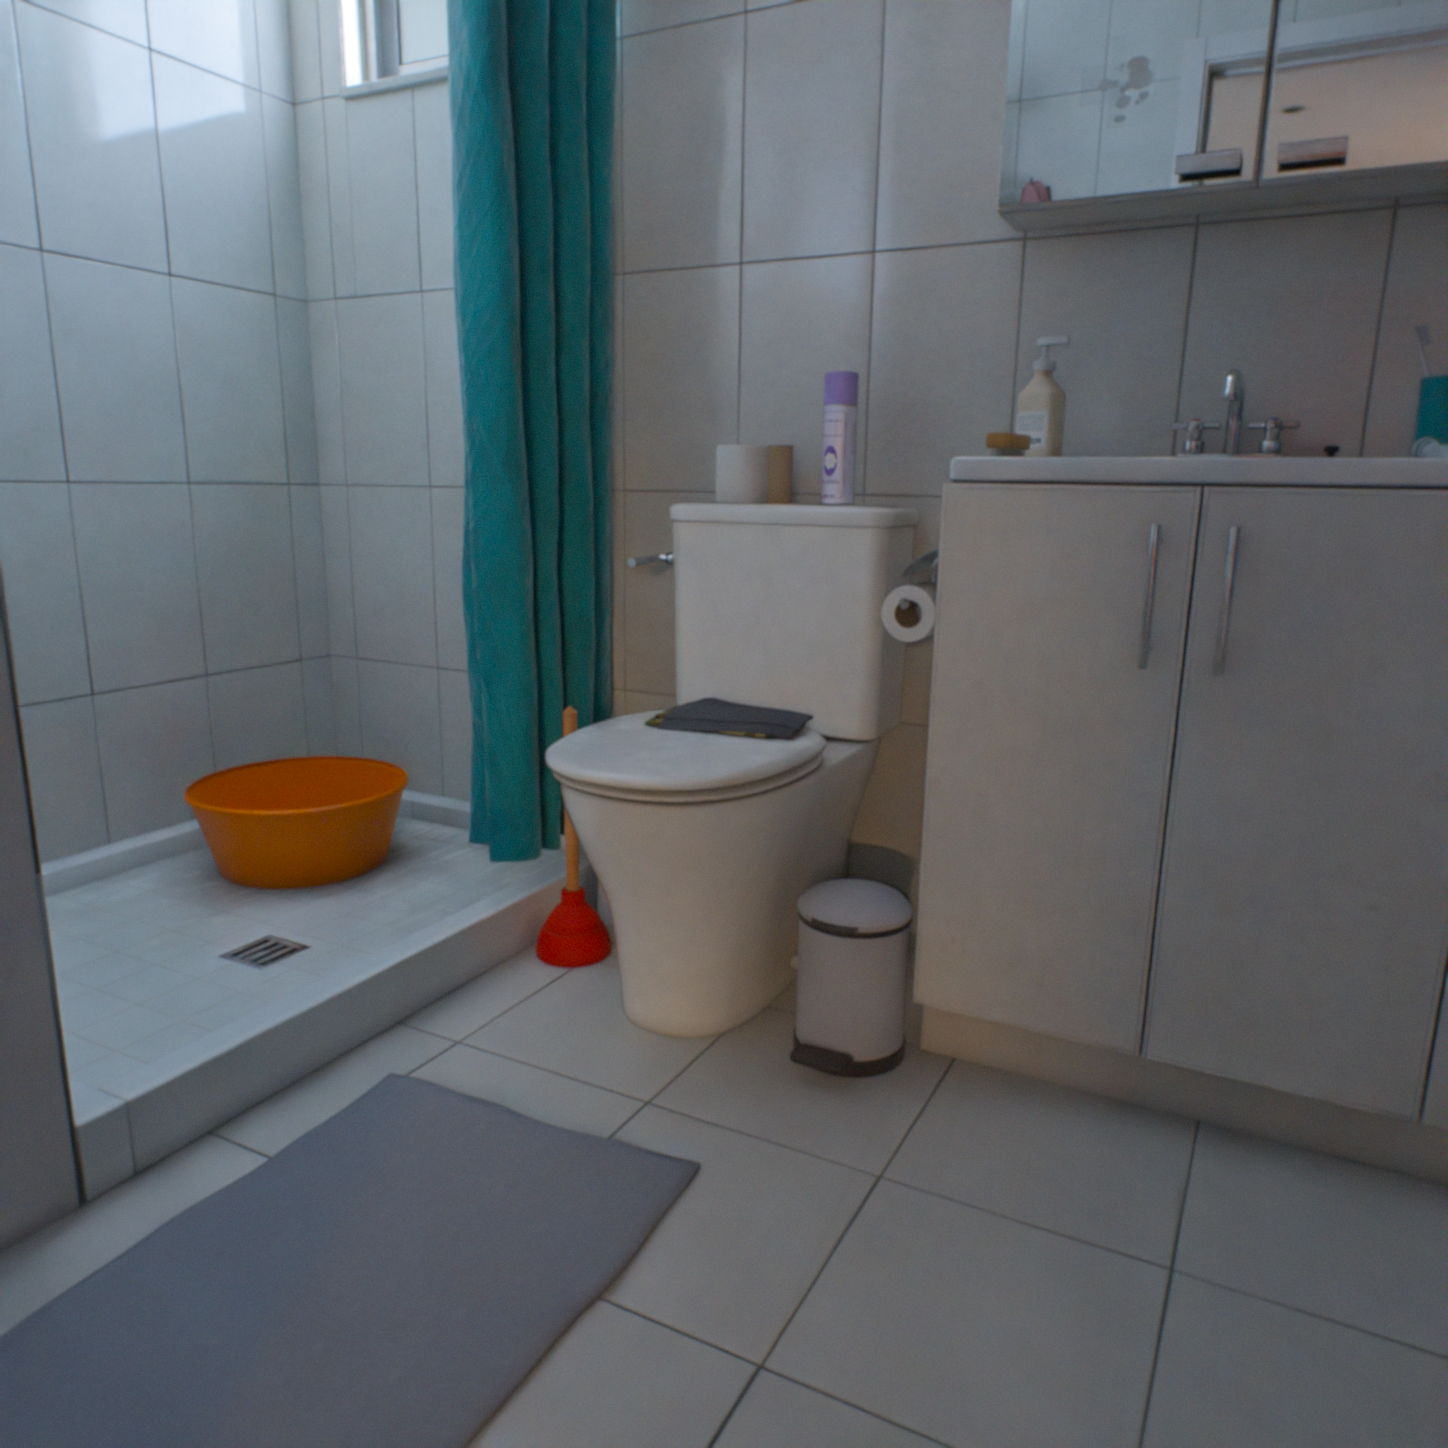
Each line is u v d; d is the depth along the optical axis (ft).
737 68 6.194
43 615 6.603
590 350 6.621
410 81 7.176
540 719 6.594
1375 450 5.113
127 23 6.634
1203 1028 4.494
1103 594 4.355
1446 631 3.839
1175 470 4.154
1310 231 5.073
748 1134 4.625
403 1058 5.179
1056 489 4.364
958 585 4.623
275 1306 3.590
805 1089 4.970
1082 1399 3.300
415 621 8.133
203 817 6.686
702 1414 3.224
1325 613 4.004
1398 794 4.004
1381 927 4.113
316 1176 4.253
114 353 6.804
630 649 7.281
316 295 7.983
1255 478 4.033
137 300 6.896
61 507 6.623
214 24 7.134
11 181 6.163
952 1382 3.355
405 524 8.000
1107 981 4.645
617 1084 4.984
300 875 6.757
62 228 6.438
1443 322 4.902
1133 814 4.463
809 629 5.948
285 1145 4.491
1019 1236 4.013
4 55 6.057
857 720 5.928
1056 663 4.493
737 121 6.253
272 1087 4.837
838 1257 3.891
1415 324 4.951
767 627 6.066
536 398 6.159
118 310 6.795
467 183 5.656
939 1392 3.318
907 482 6.186
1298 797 4.163
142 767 7.297
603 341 6.652
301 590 8.290
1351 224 4.995
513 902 6.256
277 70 7.586
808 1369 3.397
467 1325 3.517
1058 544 4.400
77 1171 4.067
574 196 6.156
